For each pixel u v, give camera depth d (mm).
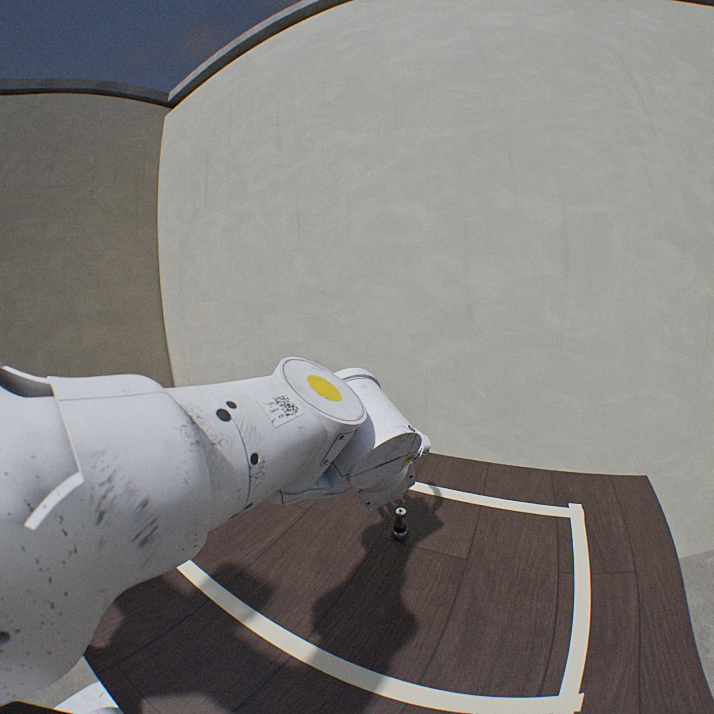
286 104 1090
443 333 1002
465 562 405
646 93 372
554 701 103
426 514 538
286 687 202
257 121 1188
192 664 206
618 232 640
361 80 906
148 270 1792
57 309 1236
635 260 629
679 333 579
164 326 1956
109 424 76
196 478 93
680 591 136
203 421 117
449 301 968
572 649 178
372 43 829
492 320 910
